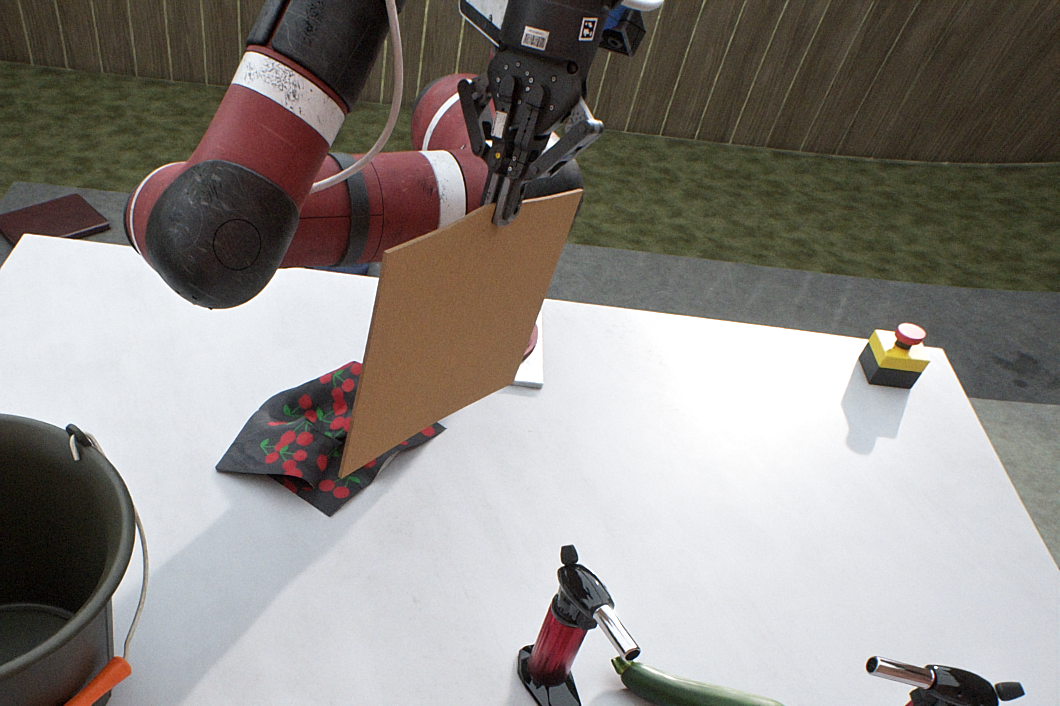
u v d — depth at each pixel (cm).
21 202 301.4
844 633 104.0
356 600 102.1
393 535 108.9
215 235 66.2
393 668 96.5
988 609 108.0
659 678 93.6
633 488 117.2
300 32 62.6
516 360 93.6
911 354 131.9
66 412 118.8
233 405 122.1
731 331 141.7
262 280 70.4
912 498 119.7
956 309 299.5
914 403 133.2
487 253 75.4
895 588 109.1
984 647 104.2
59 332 129.6
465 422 123.3
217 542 106.2
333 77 64.2
